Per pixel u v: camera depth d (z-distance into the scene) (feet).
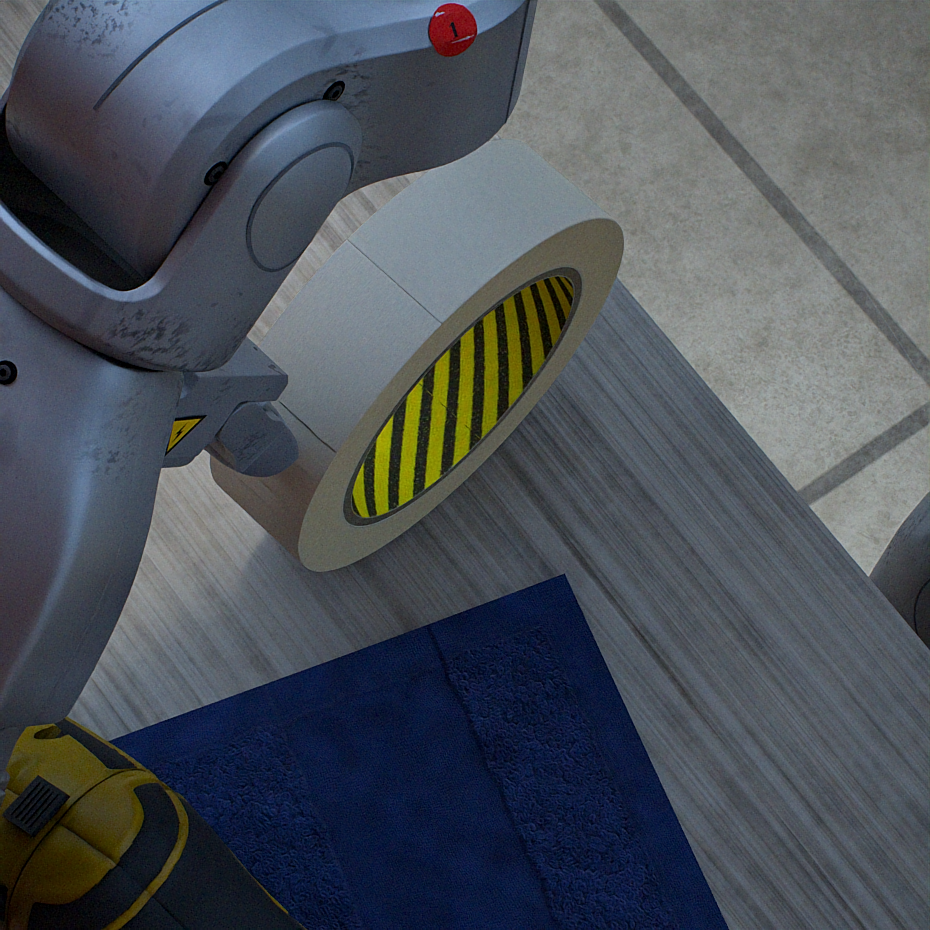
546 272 2.079
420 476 2.255
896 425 5.430
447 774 2.213
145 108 1.511
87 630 1.654
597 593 2.291
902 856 2.216
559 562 2.300
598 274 2.189
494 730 2.228
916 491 5.379
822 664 2.275
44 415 1.585
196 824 1.861
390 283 1.984
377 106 1.606
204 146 1.506
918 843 2.220
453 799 2.205
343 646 2.265
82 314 1.553
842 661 2.276
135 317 1.559
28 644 1.615
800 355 5.480
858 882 2.206
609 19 5.755
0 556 1.600
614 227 2.131
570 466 2.333
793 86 5.711
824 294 5.533
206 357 1.607
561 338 2.240
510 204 2.030
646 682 2.263
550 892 2.180
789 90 5.707
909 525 2.956
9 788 1.890
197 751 2.212
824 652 2.279
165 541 2.294
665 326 5.493
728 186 5.617
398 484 2.243
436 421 2.278
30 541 1.596
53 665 1.646
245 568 2.287
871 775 2.240
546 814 2.204
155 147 1.509
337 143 1.561
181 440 1.798
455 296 1.979
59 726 1.949
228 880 1.874
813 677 2.270
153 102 1.509
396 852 2.187
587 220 2.064
